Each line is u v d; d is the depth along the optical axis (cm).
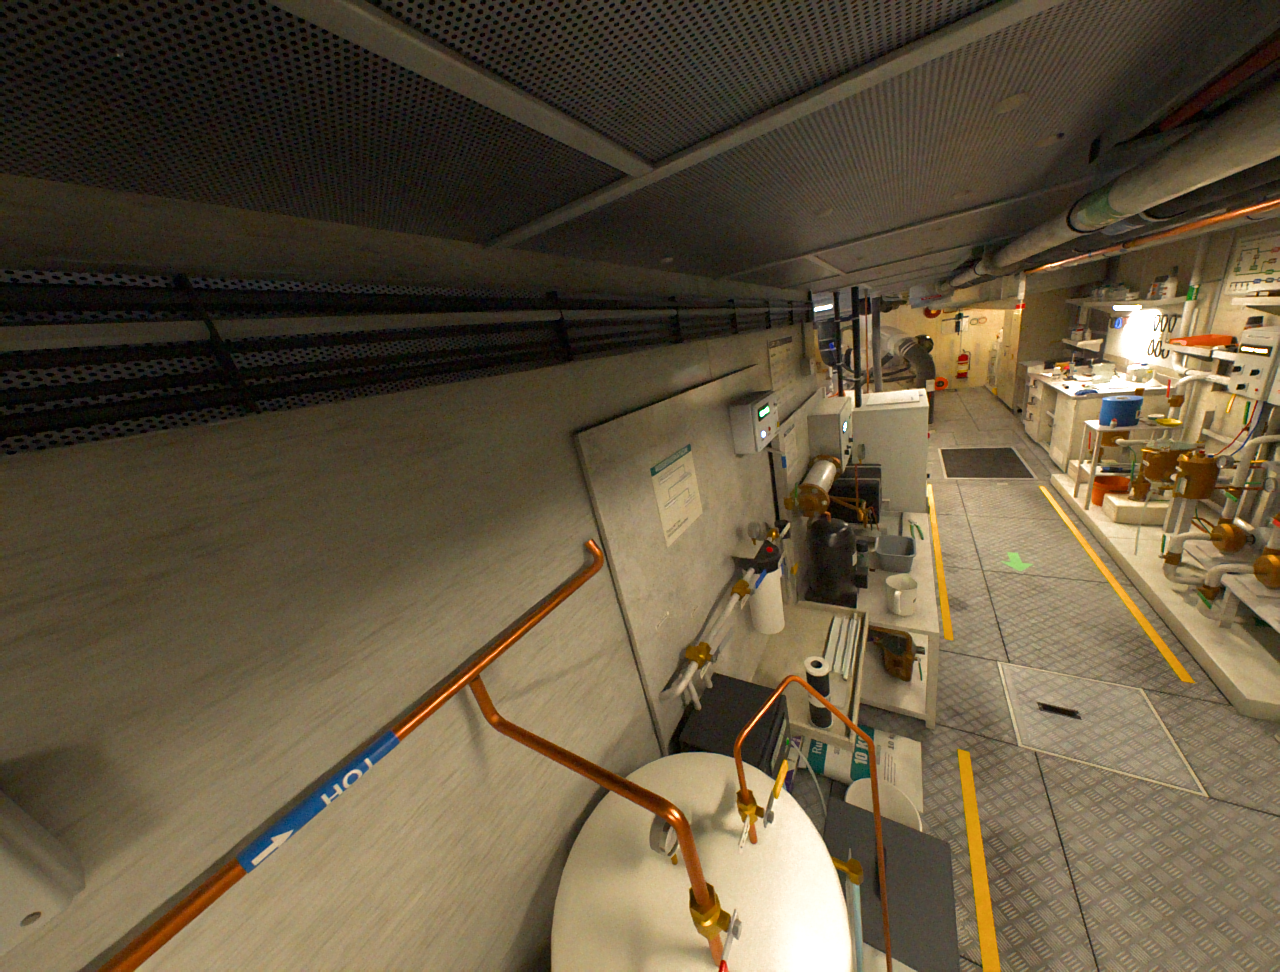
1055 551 279.1
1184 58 37.7
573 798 69.1
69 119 21.9
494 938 55.8
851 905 64.7
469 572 52.2
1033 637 214.4
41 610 26.3
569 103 28.2
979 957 114.3
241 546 34.2
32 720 26.0
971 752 165.8
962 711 182.9
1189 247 310.0
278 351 35.9
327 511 39.3
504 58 23.2
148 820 30.1
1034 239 84.7
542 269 62.2
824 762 165.9
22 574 25.7
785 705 95.8
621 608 80.4
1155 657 191.6
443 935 49.6
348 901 41.0
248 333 33.2
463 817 51.7
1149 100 43.4
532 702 61.2
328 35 19.8
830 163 47.4
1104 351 440.9
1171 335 322.3
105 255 28.3
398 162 31.5
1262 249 245.2
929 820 146.5
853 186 57.4
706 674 100.1
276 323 34.4
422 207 39.8
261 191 32.0
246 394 32.7
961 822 144.3
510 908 58.1
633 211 51.5
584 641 71.1
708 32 24.0
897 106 36.9
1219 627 190.4
